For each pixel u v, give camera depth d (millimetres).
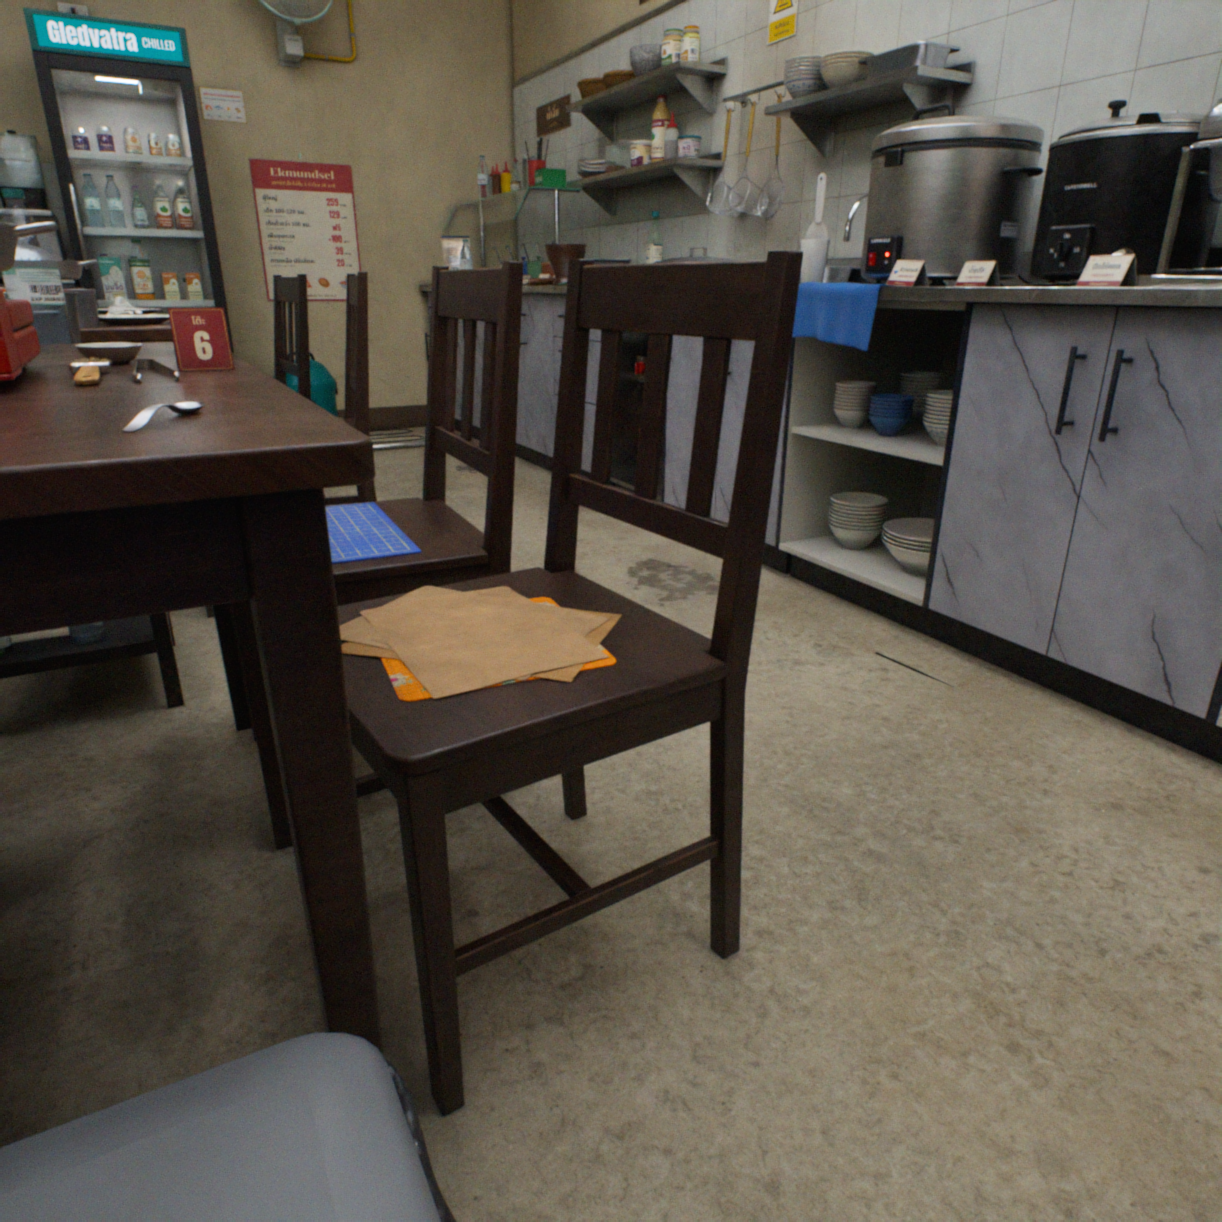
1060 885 1284
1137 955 1149
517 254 5370
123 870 1306
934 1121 919
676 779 1555
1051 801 1494
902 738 1701
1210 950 1159
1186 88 1955
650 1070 977
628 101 3848
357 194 4829
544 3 4544
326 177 4726
